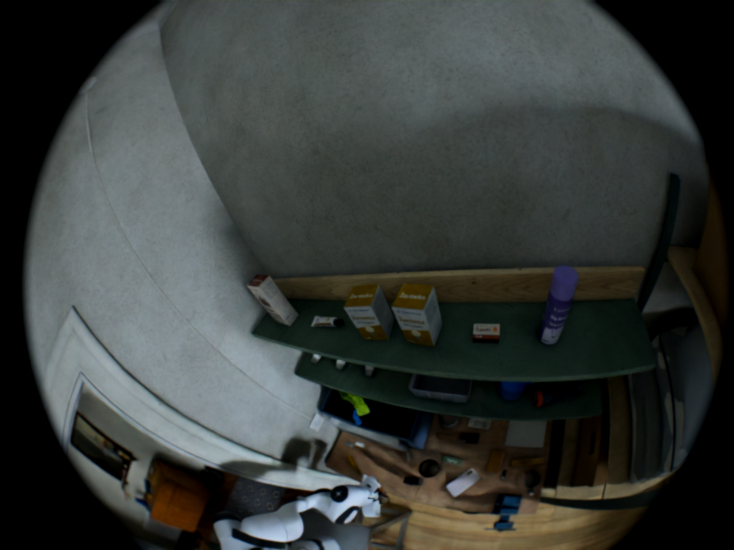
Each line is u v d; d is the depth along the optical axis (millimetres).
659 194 138
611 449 222
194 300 533
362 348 488
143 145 302
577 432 547
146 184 353
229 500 1292
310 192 475
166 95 297
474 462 739
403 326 422
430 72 231
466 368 364
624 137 138
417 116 293
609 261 293
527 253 383
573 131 196
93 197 187
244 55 244
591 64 88
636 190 177
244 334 693
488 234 394
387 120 314
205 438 454
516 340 362
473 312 453
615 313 278
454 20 146
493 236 392
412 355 429
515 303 424
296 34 209
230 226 647
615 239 260
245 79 293
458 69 212
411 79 249
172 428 370
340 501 473
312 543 446
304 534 565
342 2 150
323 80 282
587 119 167
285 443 777
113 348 267
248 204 571
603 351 249
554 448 720
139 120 249
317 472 876
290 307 642
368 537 535
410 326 411
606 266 287
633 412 232
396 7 149
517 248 386
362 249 542
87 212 178
